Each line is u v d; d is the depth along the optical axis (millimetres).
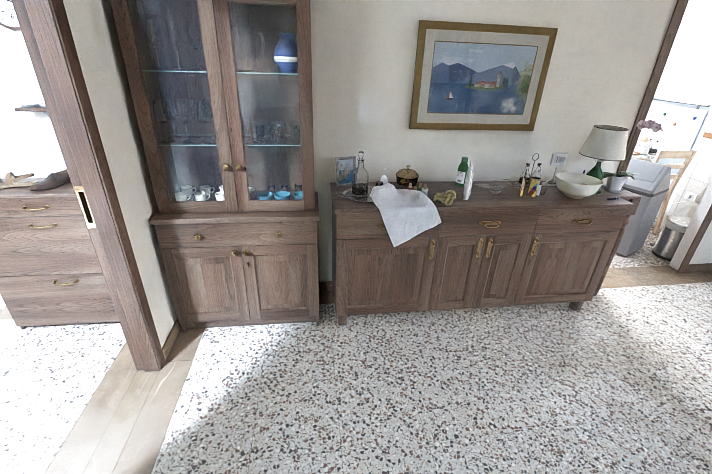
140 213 1759
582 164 2435
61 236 1907
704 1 3311
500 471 1501
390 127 2156
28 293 2034
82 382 1832
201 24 1525
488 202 2022
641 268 3072
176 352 2044
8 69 1773
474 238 2067
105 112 1473
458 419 1718
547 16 1982
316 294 2165
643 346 2204
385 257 2049
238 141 1766
